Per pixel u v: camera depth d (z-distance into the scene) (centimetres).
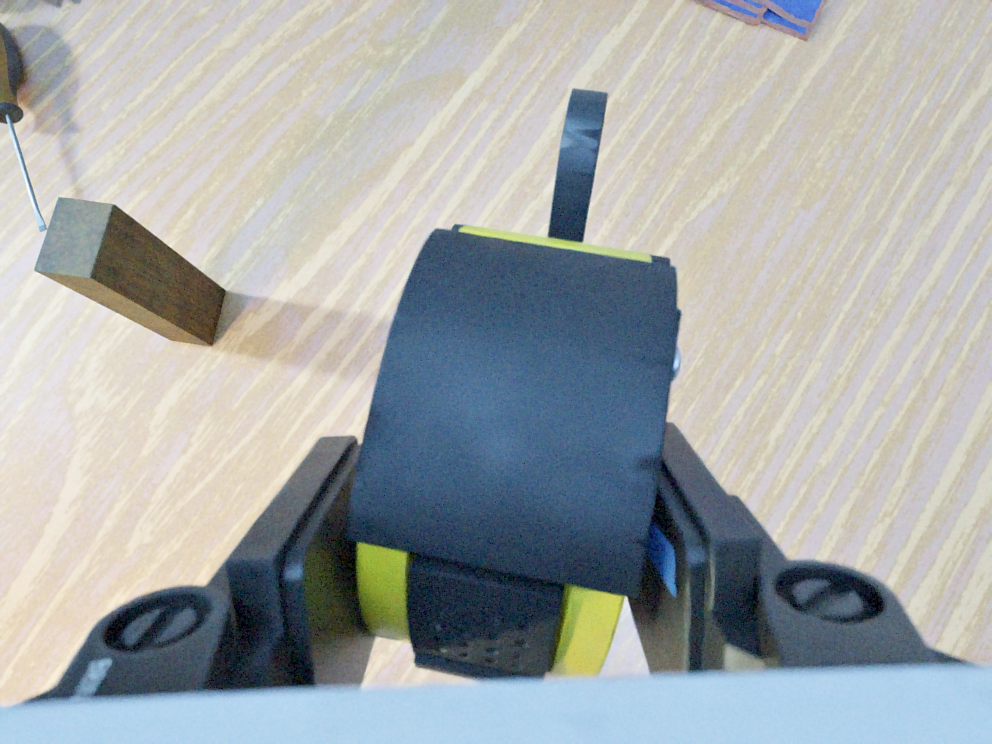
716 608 7.0
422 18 50.9
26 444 44.3
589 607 8.3
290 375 45.0
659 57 49.7
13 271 47.1
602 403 8.2
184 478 43.6
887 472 42.7
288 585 7.0
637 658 40.6
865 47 49.4
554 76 49.5
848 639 5.6
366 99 49.4
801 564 6.8
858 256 45.9
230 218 47.6
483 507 8.1
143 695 5.3
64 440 44.3
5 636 41.7
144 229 36.4
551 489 8.0
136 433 44.3
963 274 45.4
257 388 44.8
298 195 47.9
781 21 49.8
